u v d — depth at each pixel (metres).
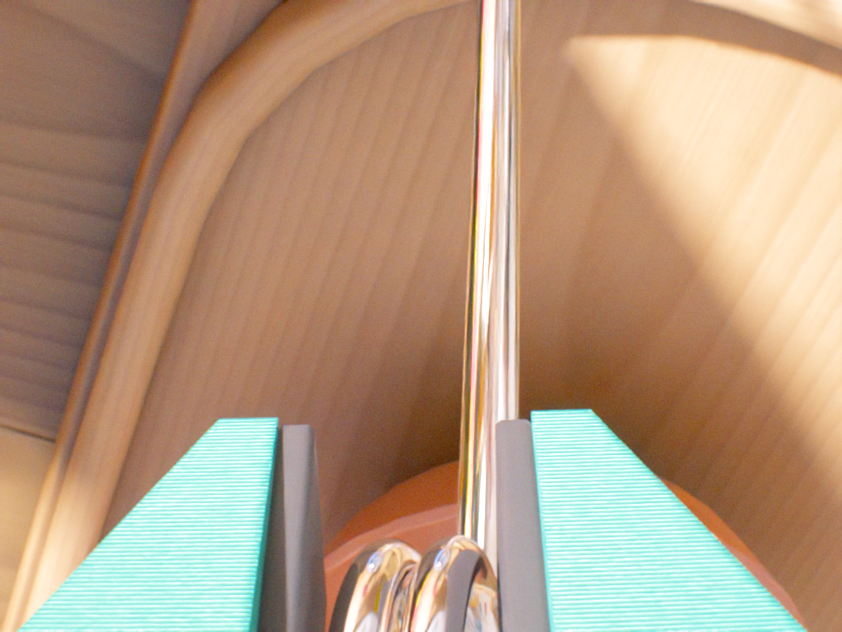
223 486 0.100
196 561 0.093
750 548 0.466
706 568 0.091
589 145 0.395
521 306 0.422
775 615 0.087
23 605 0.489
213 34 0.382
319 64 0.370
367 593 0.097
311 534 0.101
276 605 0.092
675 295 0.418
